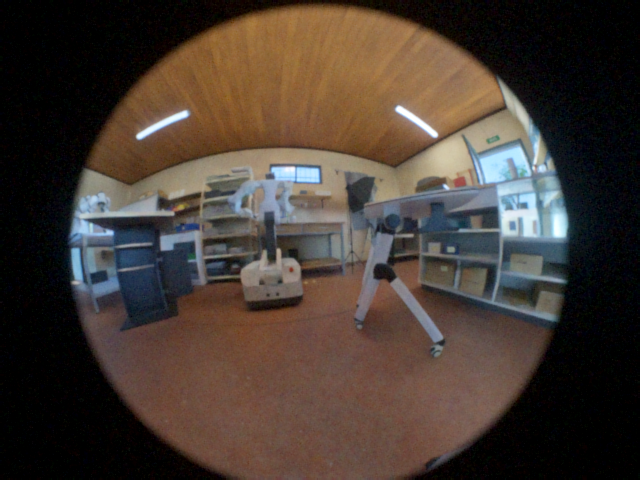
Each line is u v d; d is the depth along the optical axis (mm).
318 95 998
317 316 878
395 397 224
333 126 1644
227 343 523
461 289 658
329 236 2415
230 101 800
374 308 904
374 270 581
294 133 1774
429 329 382
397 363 376
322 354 510
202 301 992
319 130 1744
